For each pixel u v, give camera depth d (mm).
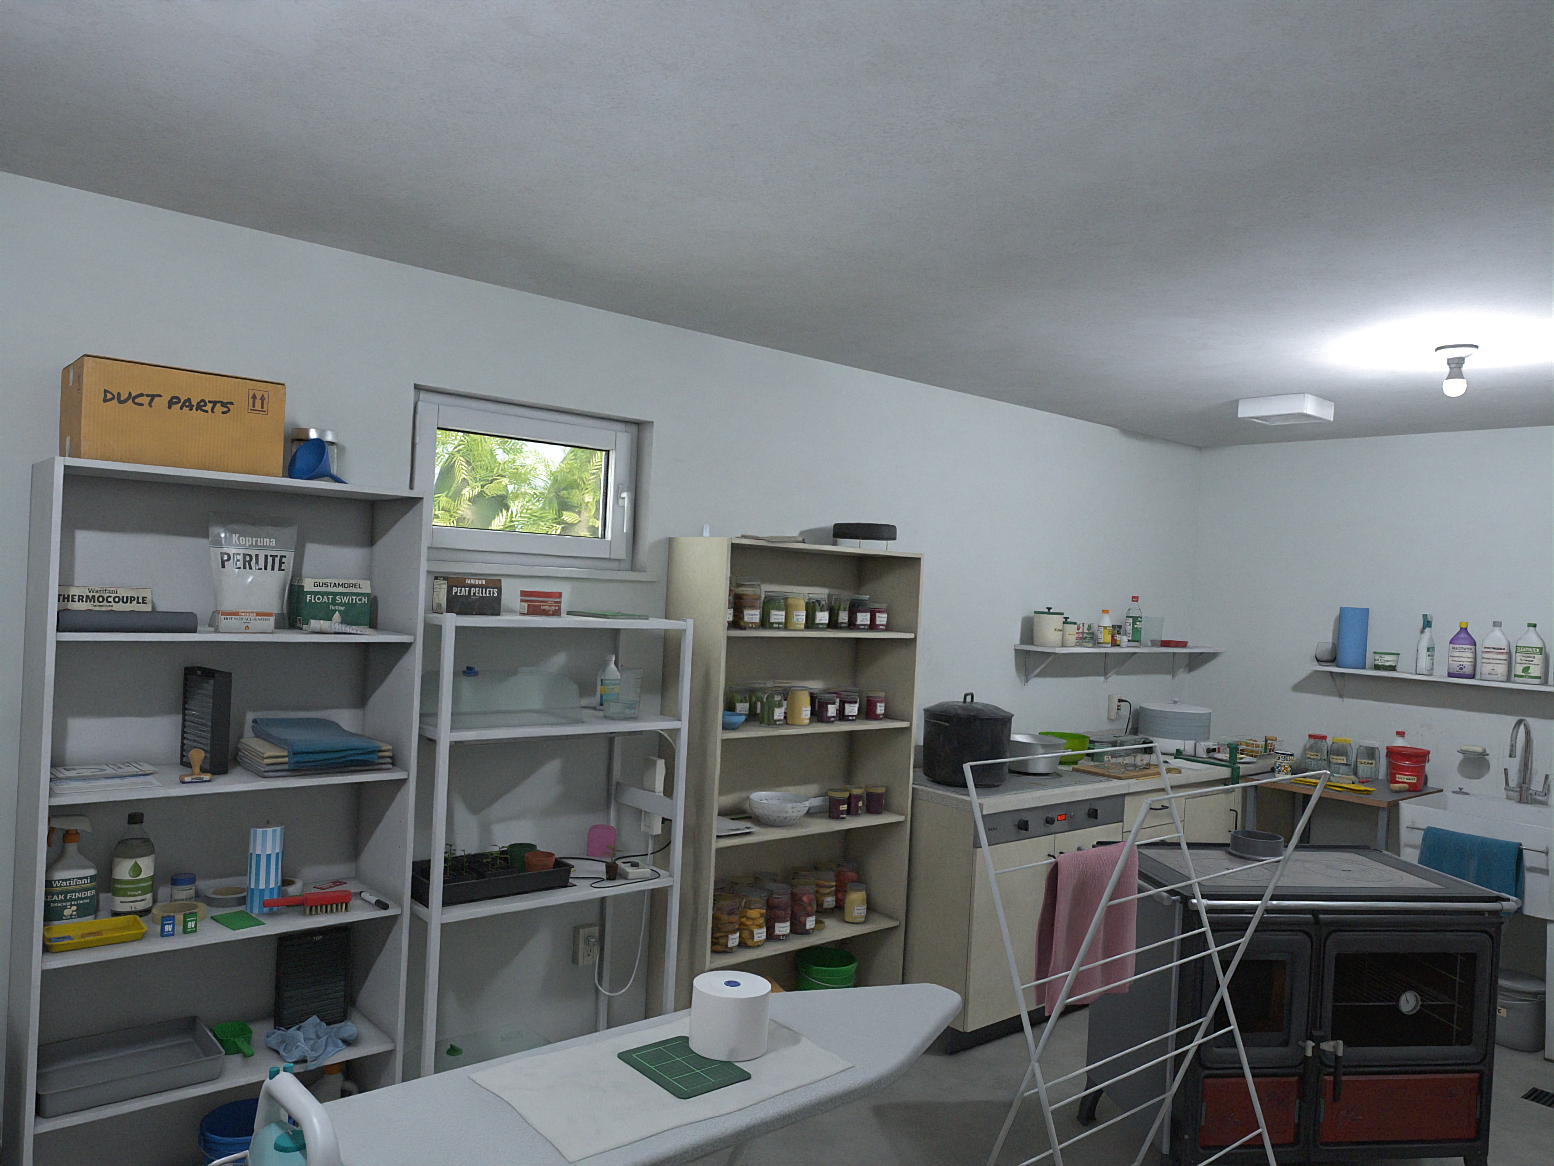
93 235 2572
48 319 2522
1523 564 4692
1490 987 3030
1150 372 3976
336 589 2794
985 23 1597
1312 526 5367
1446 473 4928
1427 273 2658
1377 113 1820
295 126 2112
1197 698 5789
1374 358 3576
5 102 2069
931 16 1586
